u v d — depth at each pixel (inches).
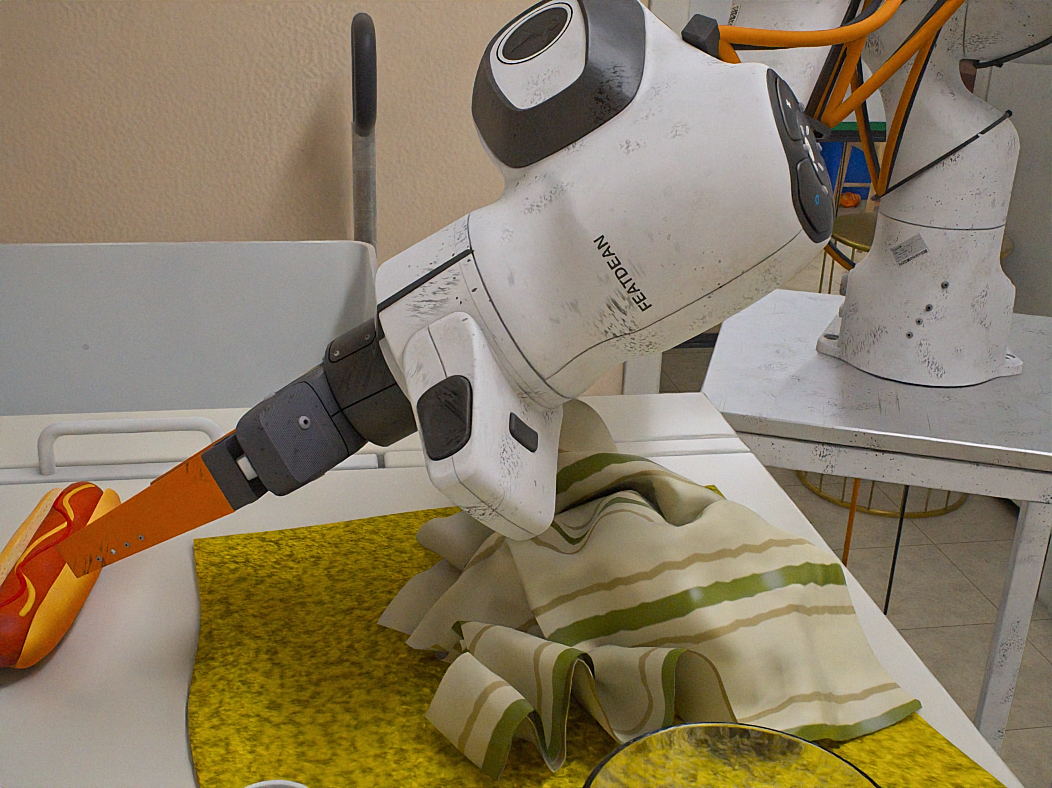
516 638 18.90
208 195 65.12
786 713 18.64
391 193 66.81
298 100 64.01
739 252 16.83
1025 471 36.84
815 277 175.44
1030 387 41.63
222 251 55.08
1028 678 82.55
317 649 21.19
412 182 66.78
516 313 17.46
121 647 21.18
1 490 26.64
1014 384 41.86
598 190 17.09
